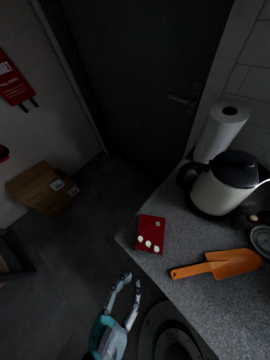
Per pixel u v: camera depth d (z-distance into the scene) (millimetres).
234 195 395
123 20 721
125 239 537
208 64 604
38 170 1348
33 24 980
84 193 1683
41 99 1172
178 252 500
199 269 458
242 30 418
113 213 1529
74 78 1165
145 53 744
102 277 1272
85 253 1375
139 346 1043
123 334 329
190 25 570
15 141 1198
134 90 954
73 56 1089
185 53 631
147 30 675
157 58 719
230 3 488
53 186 1359
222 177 379
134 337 1096
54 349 1127
